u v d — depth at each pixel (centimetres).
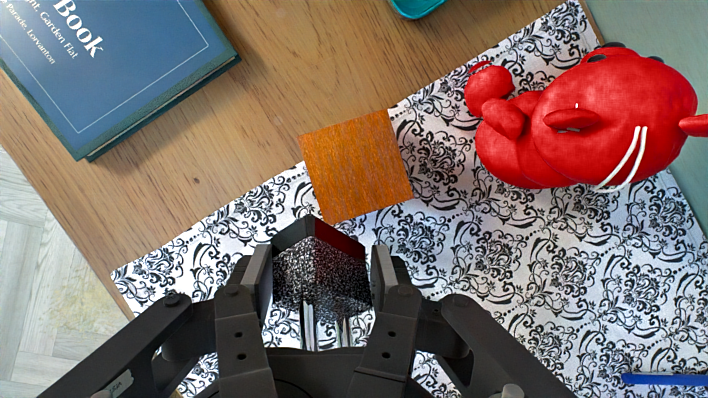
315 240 16.4
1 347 112.5
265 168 34.3
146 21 30.7
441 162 35.2
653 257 37.3
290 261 16.5
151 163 33.6
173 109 33.3
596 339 37.7
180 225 34.3
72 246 111.2
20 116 32.6
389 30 33.9
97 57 30.7
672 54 31.0
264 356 10.1
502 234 36.2
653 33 31.5
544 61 35.0
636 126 20.8
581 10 34.8
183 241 34.3
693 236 37.4
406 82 34.4
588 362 37.9
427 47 34.3
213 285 34.8
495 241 36.2
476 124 35.1
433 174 35.2
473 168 35.4
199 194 34.1
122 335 11.4
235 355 10.1
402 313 12.8
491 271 36.4
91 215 33.7
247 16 33.1
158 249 34.2
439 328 13.4
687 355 38.5
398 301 13.5
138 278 34.3
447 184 35.4
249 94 33.6
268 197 34.5
